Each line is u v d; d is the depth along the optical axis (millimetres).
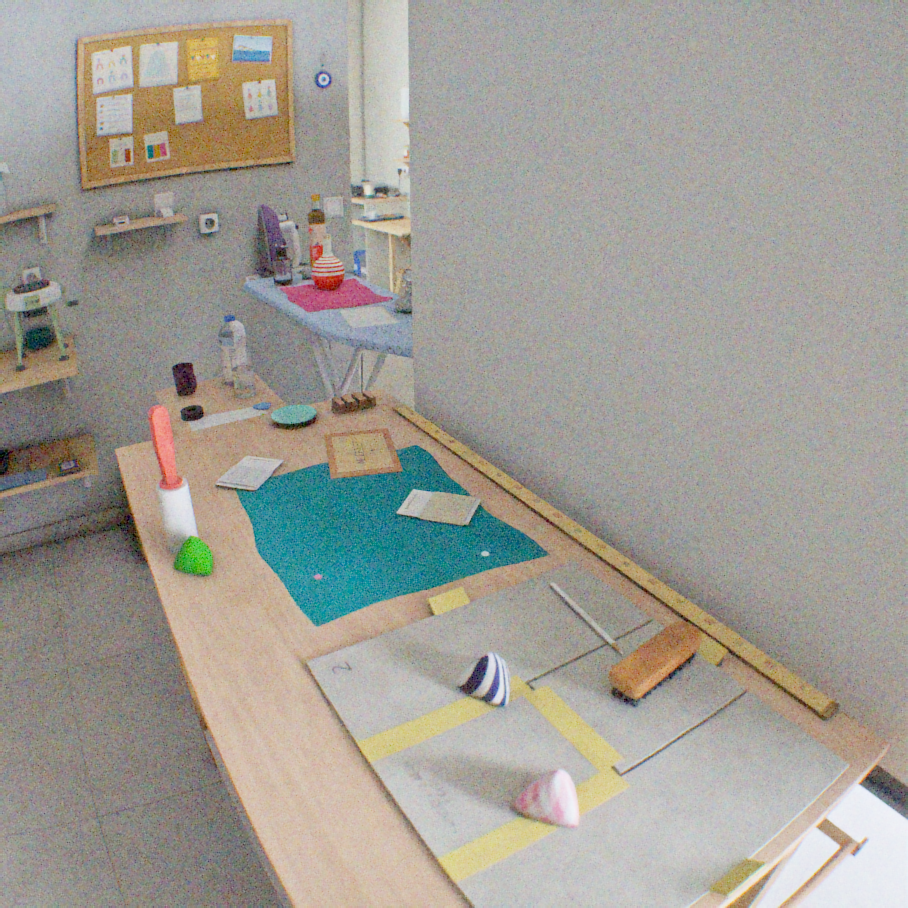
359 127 5517
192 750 1614
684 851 515
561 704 692
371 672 739
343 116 2494
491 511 1056
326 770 618
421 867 520
